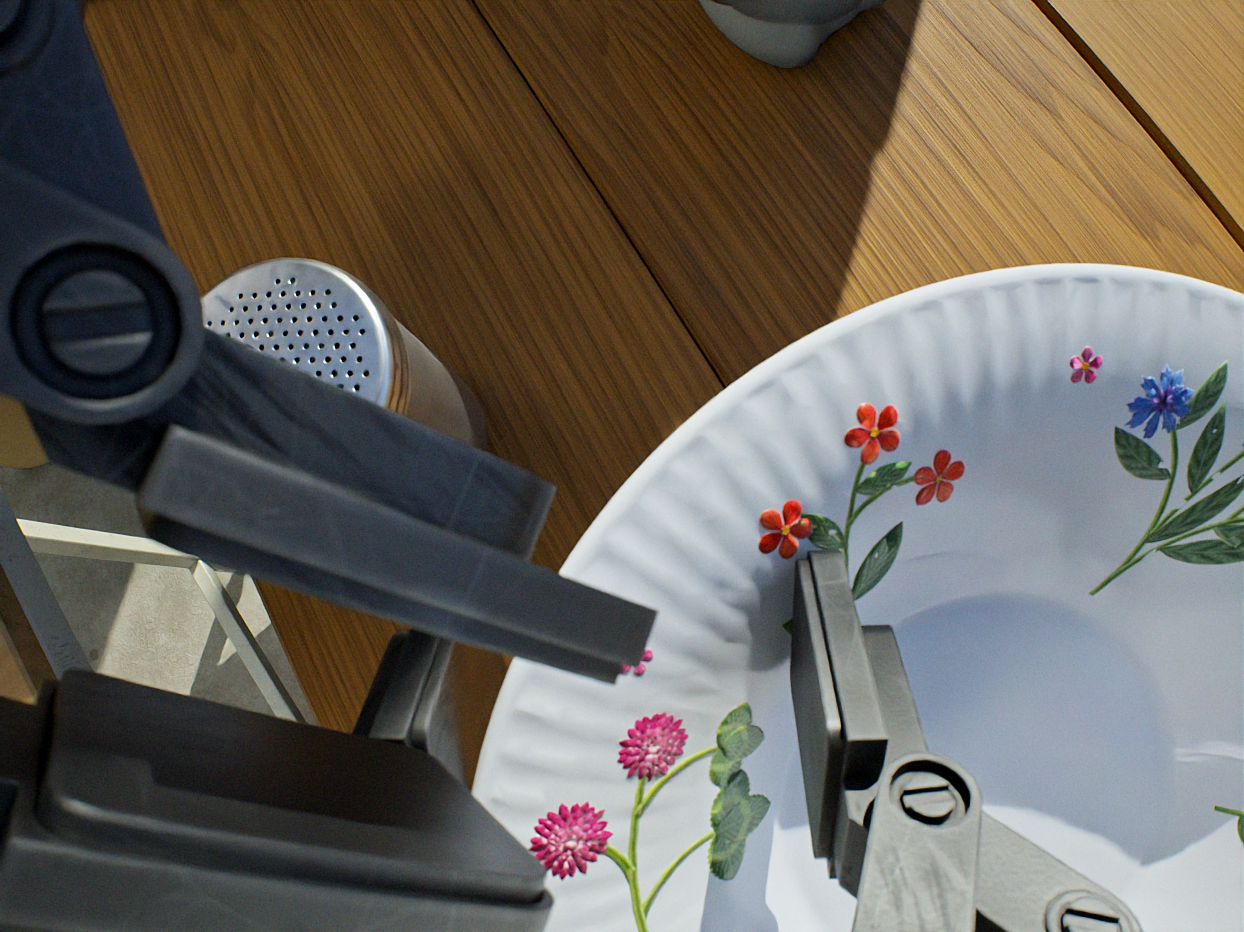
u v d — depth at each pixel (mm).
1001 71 292
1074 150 283
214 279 320
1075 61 289
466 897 58
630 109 309
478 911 58
